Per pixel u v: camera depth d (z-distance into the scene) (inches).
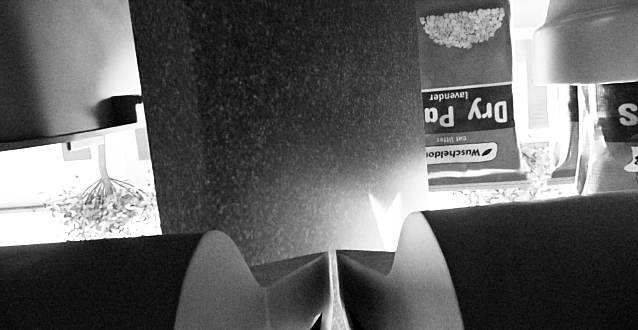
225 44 8.98
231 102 9.11
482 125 21.65
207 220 8.90
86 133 11.34
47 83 11.22
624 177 15.56
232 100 9.13
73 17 12.98
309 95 10.96
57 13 12.30
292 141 10.50
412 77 14.98
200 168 8.78
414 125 15.11
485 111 21.53
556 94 23.34
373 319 2.27
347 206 12.19
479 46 21.11
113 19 15.18
